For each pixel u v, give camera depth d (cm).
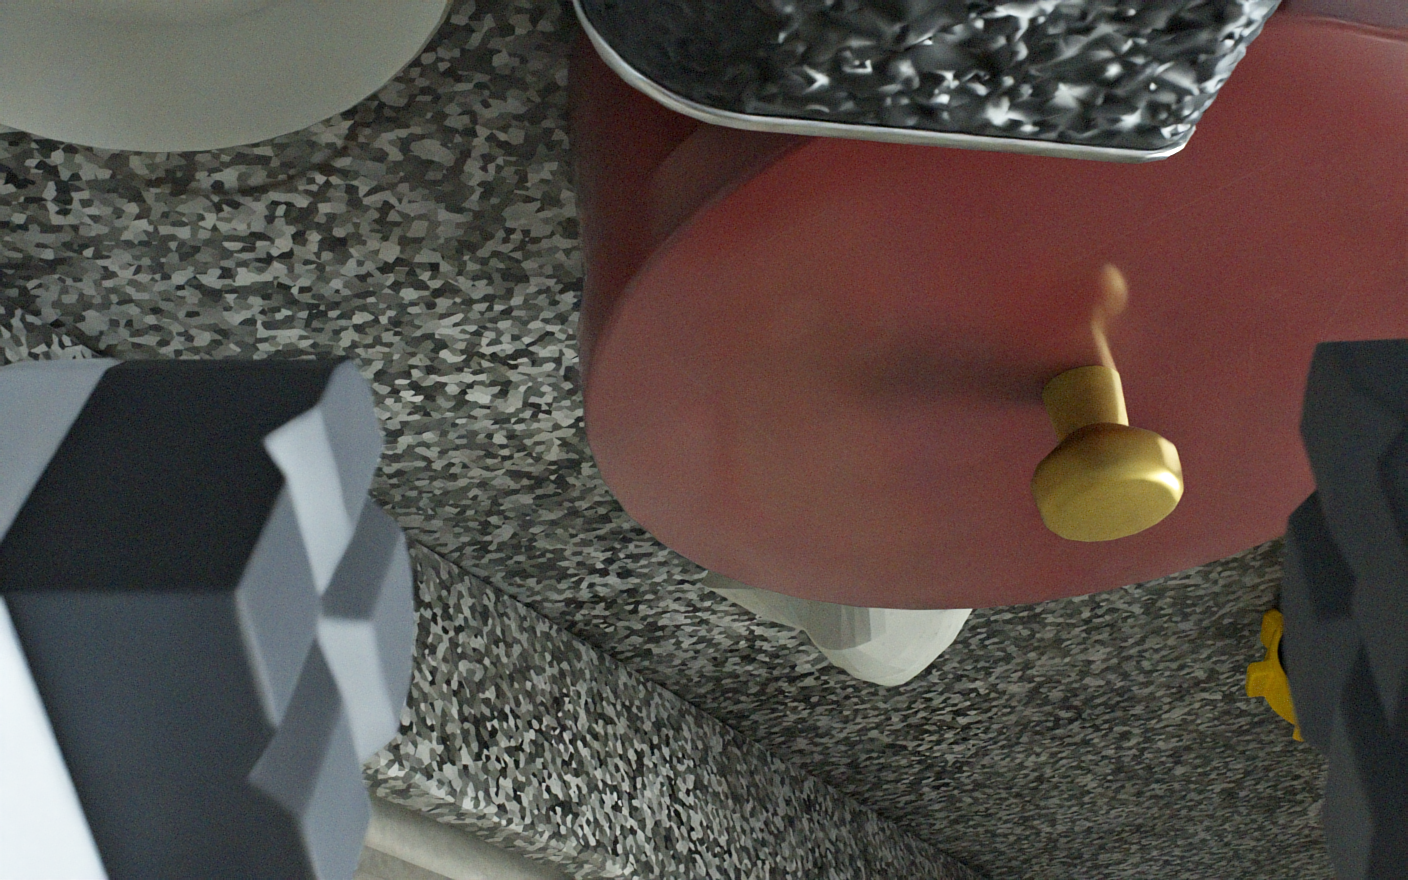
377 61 32.2
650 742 56.8
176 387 7.4
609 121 32.2
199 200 37.7
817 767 66.2
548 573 52.3
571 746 52.7
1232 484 36.8
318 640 7.5
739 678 59.4
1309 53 26.7
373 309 41.4
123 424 7.2
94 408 7.3
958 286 30.2
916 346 31.5
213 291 40.2
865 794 68.9
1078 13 18.9
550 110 36.7
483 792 48.0
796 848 63.0
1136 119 20.4
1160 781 71.3
